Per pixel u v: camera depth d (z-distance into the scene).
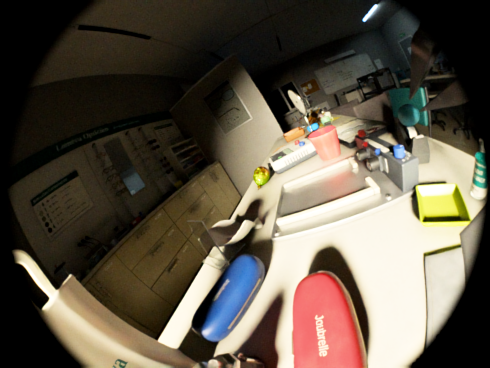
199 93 1.996
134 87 1.679
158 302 0.890
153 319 0.767
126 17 0.593
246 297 0.175
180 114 2.260
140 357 0.056
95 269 0.592
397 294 0.076
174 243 1.290
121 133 1.400
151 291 0.894
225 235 0.370
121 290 0.694
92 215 0.919
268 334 0.127
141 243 1.014
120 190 1.265
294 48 3.799
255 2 1.268
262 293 0.193
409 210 0.139
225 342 0.134
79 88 0.841
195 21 1.324
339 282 0.117
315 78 4.867
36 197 0.406
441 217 0.080
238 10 1.395
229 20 1.607
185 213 1.536
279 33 2.572
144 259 0.978
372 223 0.179
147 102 1.884
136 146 1.511
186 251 1.367
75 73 0.695
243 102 1.903
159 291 0.951
